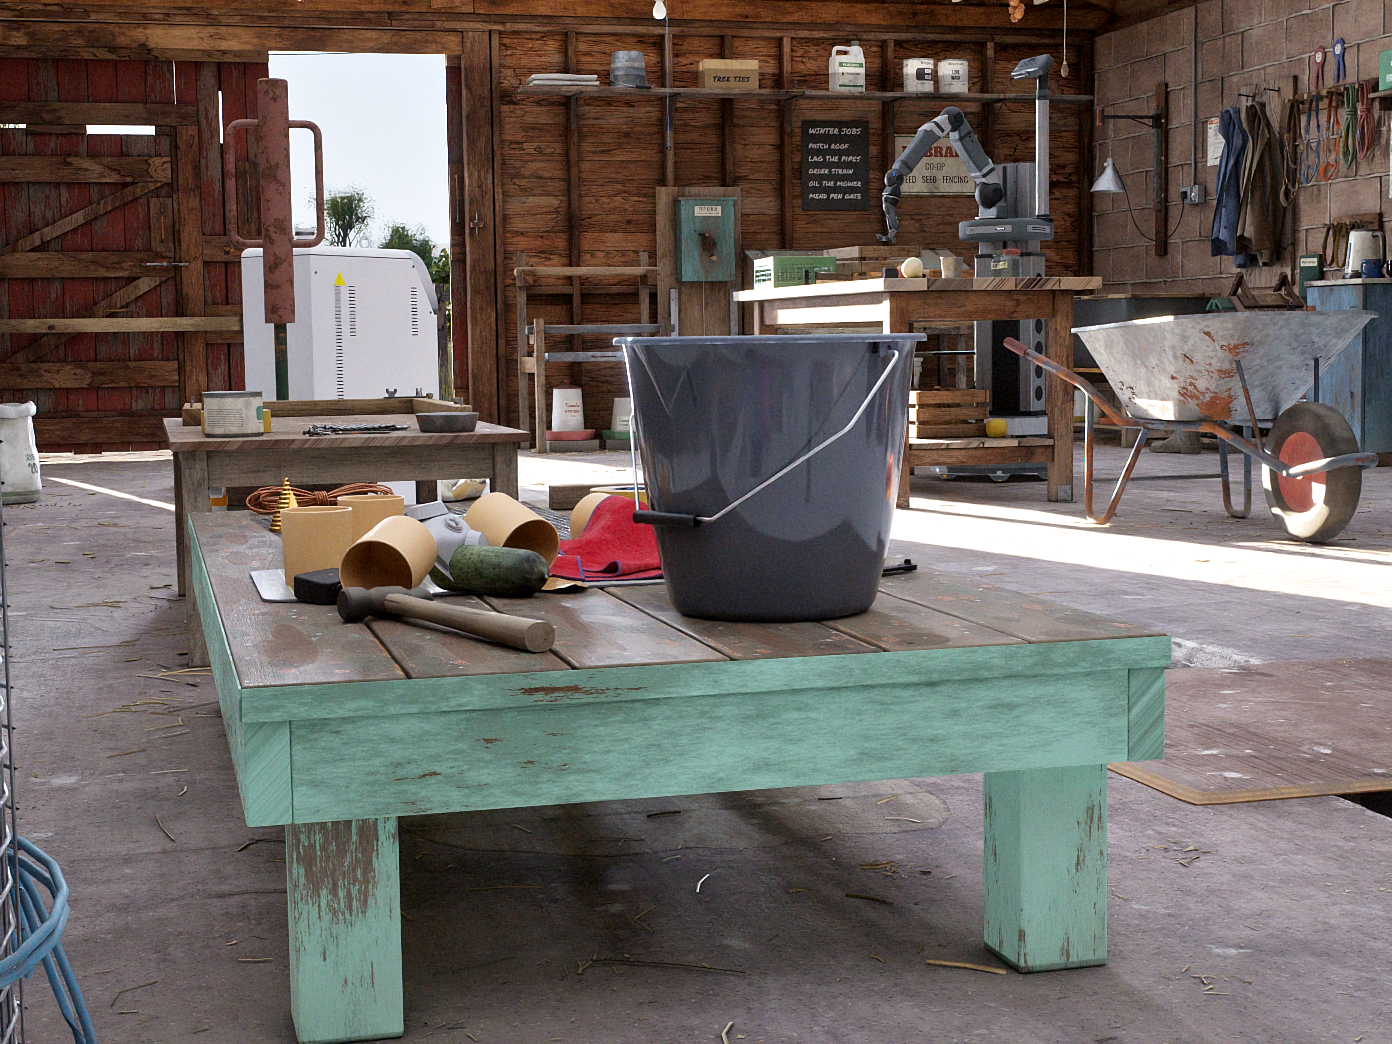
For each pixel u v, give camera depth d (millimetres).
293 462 3808
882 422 1960
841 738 1797
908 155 8049
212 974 1940
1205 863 2291
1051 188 11986
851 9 11465
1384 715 3084
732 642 1847
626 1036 1751
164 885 2263
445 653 1814
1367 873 2239
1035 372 8332
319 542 2278
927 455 7045
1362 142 9229
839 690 1793
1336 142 9395
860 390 1931
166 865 2349
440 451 3878
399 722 1694
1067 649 1837
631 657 1770
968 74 11796
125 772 2864
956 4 11741
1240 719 3069
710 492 1940
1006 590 2195
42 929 555
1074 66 11963
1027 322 8304
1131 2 11649
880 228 11731
